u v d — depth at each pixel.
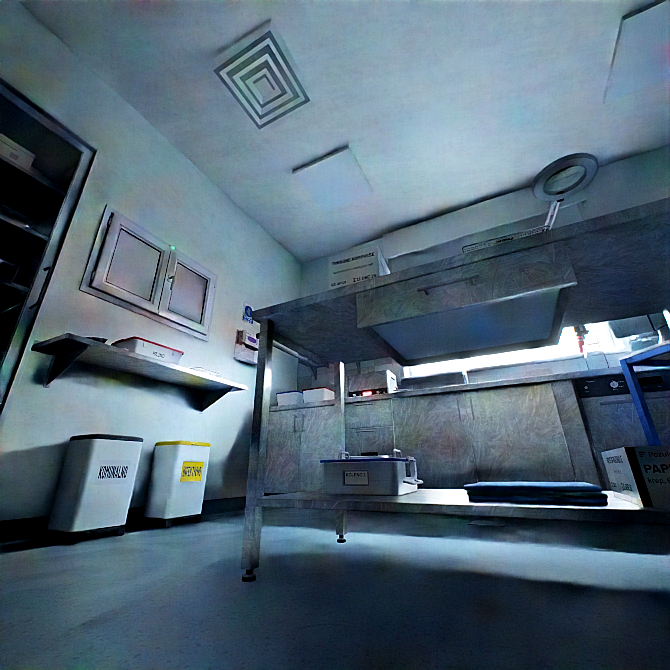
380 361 3.601
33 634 0.679
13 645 0.637
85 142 1.786
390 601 0.827
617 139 2.950
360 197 3.486
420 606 0.795
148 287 2.459
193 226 2.988
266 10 2.097
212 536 1.693
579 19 2.157
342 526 1.527
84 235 2.135
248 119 2.727
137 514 2.107
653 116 2.760
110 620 0.740
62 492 1.677
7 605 0.832
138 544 1.525
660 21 2.137
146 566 1.164
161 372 2.202
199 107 2.649
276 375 3.681
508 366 2.976
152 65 2.372
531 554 1.261
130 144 2.562
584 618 0.721
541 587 0.911
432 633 0.663
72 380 1.927
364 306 1.087
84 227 2.144
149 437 2.272
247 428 3.127
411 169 3.220
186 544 1.512
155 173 2.722
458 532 1.718
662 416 1.970
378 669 0.545
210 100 2.600
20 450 1.670
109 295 2.204
